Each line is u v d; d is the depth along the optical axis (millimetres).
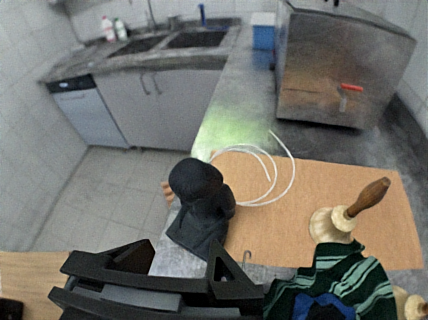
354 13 269
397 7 357
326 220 260
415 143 353
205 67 890
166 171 1541
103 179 1553
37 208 1251
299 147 406
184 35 1155
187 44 1206
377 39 240
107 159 1704
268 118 476
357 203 200
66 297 64
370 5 505
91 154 1778
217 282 93
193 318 57
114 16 1214
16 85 955
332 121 413
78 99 1241
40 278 394
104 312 59
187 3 1088
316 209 309
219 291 88
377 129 418
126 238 1202
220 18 1126
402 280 200
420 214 259
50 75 1095
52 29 1108
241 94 558
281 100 409
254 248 283
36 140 1214
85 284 81
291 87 377
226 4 1053
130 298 68
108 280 74
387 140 391
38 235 1228
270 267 262
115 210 1349
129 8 1154
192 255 287
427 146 308
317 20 256
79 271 78
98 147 1833
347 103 364
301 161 379
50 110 1307
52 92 1224
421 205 270
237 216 321
